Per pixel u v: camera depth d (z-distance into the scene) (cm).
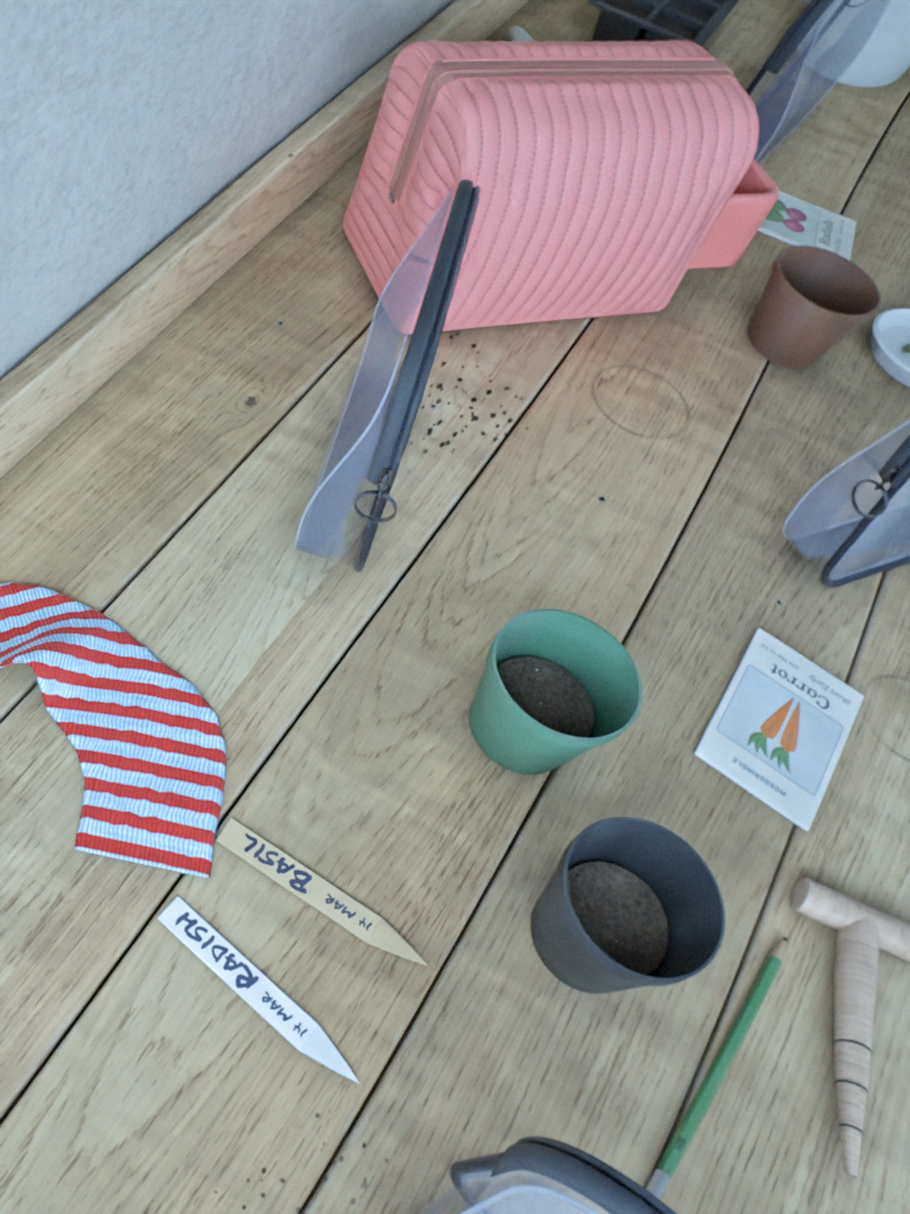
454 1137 49.2
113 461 71.3
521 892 56.1
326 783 58.9
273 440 73.1
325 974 53.1
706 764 60.9
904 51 103.2
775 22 113.2
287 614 65.1
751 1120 50.0
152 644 63.3
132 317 72.7
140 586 65.6
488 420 75.4
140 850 55.7
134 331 74.3
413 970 53.5
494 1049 51.5
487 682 57.3
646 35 102.0
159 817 56.7
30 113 54.2
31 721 60.0
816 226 91.4
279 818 57.6
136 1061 50.4
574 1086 50.7
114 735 59.3
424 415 75.3
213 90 69.0
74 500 69.2
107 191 65.0
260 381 76.3
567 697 59.2
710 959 47.8
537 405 76.5
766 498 72.9
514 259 73.0
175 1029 51.3
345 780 59.1
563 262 74.1
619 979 48.7
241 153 78.1
